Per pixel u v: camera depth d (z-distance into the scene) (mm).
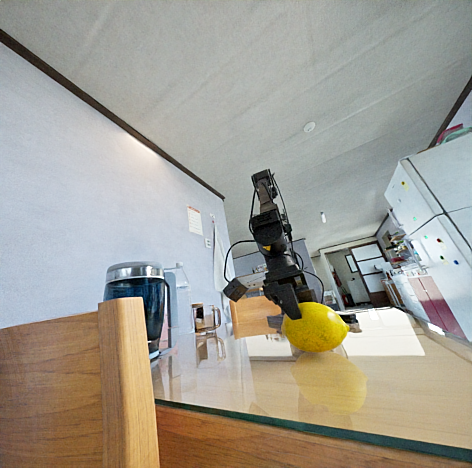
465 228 1308
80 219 986
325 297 6305
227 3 943
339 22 1076
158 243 1388
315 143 1938
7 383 182
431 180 1470
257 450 141
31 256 778
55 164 970
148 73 1169
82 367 160
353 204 3571
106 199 1149
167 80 1218
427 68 1392
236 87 1320
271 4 971
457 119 1824
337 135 1879
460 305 1531
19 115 906
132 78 1181
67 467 147
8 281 702
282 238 333
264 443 140
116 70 1131
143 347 159
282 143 1871
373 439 113
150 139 1608
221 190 2483
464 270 1320
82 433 149
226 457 166
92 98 1244
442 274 1620
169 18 964
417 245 1869
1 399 183
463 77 1500
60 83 1133
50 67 1064
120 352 144
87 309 883
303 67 1263
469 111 1682
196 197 2076
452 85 1552
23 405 169
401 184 1724
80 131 1151
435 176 1464
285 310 279
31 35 948
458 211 1347
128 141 1470
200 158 1897
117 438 135
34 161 896
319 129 1776
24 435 163
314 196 3031
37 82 1029
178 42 1055
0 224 733
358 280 7163
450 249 1385
